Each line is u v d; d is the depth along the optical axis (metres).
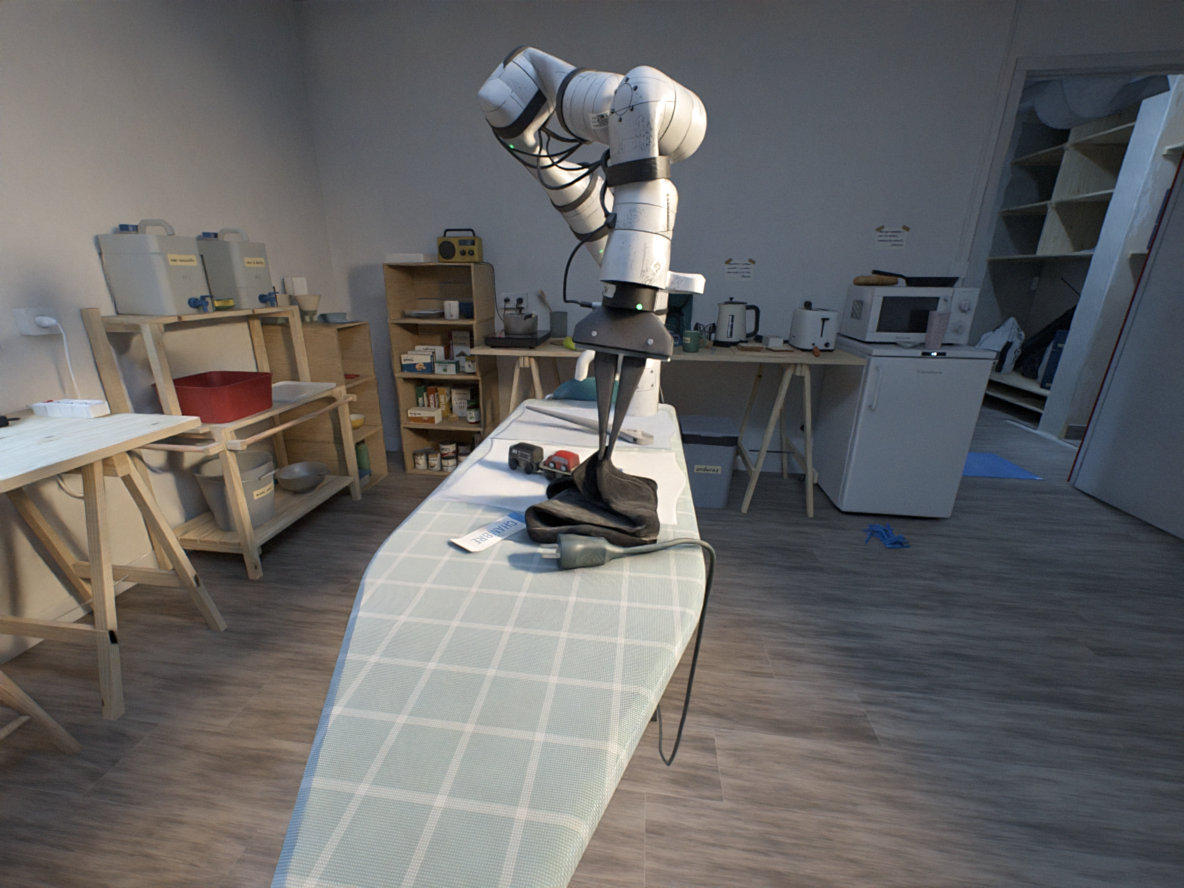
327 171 2.792
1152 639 1.620
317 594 1.823
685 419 2.583
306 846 0.268
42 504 1.577
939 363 2.134
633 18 2.370
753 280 2.664
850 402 2.364
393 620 0.442
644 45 2.398
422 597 0.474
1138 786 1.152
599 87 0.536
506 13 2.435
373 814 0.284
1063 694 1.405
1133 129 3.313
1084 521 2.398
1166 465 2.300
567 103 0.579
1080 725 1.308
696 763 1.201
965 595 1.838
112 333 1.760
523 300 2.828
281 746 1.238
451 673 0.384
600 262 0.959
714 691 1.408
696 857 1.007
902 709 1.353
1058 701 1.382
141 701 1.365
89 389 1.695
